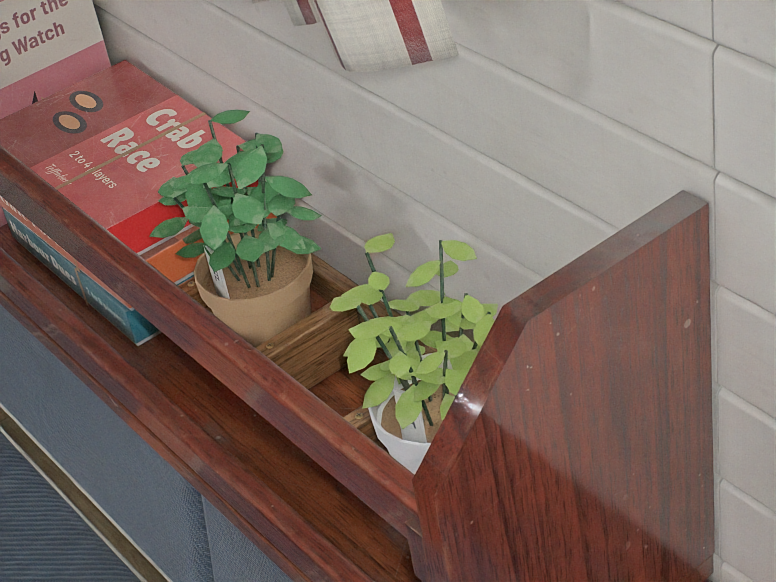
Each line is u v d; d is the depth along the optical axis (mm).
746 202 791
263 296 1109
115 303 1203
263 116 1204
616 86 831
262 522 1022
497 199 985
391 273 1160
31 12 1303
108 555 1771
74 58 1348
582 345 794
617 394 833
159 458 1565
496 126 944
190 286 1182
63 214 1084
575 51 844
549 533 850
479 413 765
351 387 1145
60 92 1318
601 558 895
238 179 1049
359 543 1025
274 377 919
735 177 789
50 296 1225
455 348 947
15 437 2096
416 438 988
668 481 905
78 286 1262
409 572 1000
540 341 771
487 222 1010
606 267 781
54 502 1848
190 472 1102
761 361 847
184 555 1617
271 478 1083
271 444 1110
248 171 1048
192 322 971
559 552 864
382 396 965
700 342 863
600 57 829
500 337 766
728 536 963
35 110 1301
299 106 1146
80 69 1356
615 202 883
